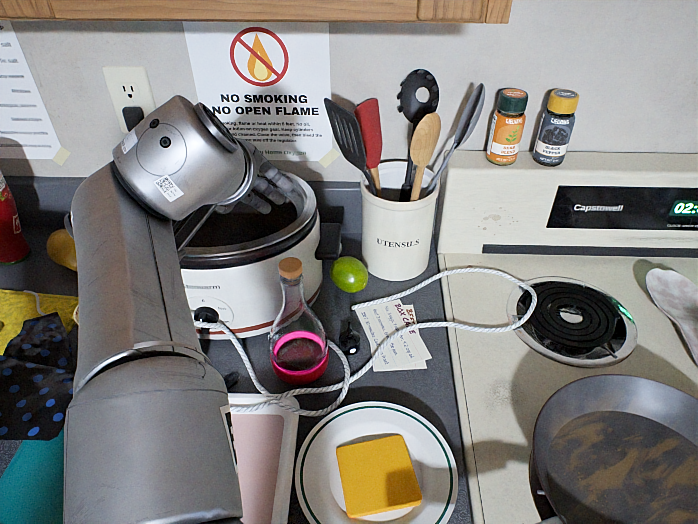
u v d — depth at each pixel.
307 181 0.937
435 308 0.836
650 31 0.753
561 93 0.777
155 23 0.772
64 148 0.914
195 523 0.227
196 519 0.228
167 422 0.241
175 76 0.823
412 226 0.810
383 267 0.868
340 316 0.823
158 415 0.241
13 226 0.884
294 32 0.772
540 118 0.846
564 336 0.777
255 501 0.599
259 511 0.590
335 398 0.709
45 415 0.616
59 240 0.878
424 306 0.839
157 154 0.368
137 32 0.781
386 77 0.811
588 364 0.748
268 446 0.651
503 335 0.792
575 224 0.885
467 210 0.878
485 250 0.926
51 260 0.930
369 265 0.888
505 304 0.842
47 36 0.790
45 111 0.870
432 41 0.774
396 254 0.844
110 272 0.309
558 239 0.911
